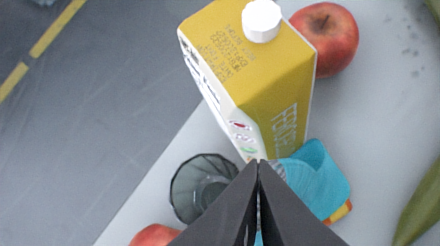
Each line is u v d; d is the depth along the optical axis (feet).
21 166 4.429
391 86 1.246
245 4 0.713
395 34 1.299
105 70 4.618
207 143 1.306
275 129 0.810
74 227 4.076
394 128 1.204
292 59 0.659
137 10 4.803
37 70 4.812
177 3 4.718
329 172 0.990
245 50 0.683
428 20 1.291
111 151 4.269
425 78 1.233
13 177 4.405
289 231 0.271
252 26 0.655
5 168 4.463
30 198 4.280
